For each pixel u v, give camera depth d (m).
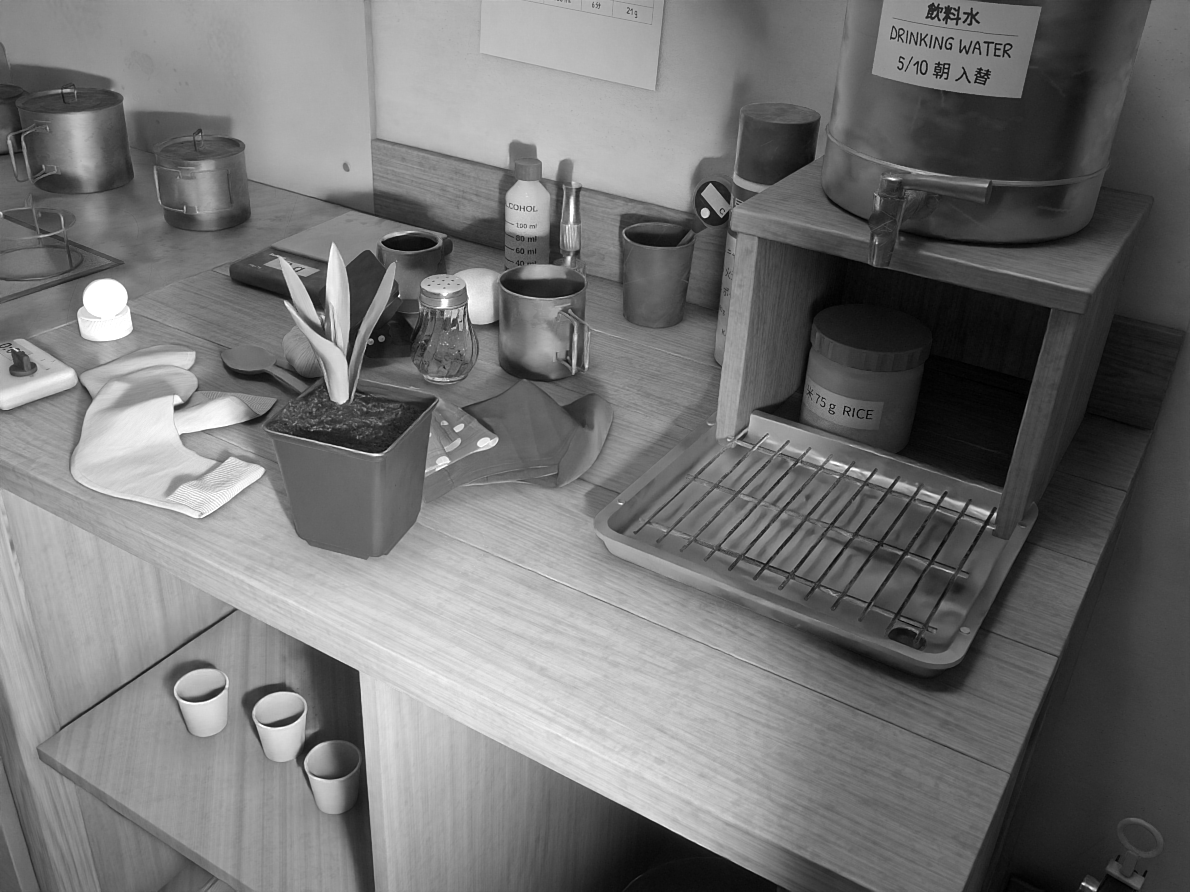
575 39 1.138
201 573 0.778
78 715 1.220
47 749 1.161
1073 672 1.131
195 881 1.433
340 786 1.082
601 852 1.304
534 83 1.188
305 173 1.402
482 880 1.045
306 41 1.315
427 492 0.840
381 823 0.862
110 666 1.238
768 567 0.763
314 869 1.049
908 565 0.792
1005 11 0.703
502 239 1.277
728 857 0.609
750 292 0.854
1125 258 0.881
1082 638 1.111
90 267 1.186
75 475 0.847
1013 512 0.812
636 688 0.679
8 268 1.175
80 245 1.236
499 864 1.067
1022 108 0.730
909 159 0.768
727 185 1.038
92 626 1.199
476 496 0.851
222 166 1.270
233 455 0.885
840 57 0.817
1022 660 0.716
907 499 0.846
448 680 0.679
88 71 1.543
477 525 0.818
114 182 1.402
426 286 0.964
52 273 1.169
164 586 1.271
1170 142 0.898
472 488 0.860
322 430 0.752
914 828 0.597
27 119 1.347
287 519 0.814
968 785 0.624
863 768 0.631
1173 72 0.877
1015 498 0.807
